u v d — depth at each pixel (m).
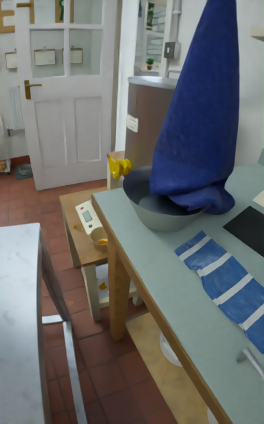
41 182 1.961
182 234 0.378
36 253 0.498
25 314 0.369
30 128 1.627
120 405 0.722
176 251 0.339
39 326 0.374
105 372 0.844
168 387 0.659
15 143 2.283
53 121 1.692
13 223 1.616
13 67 1.761
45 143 1.775
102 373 0.839
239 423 0.144
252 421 0.144
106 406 0.714
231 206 0.431
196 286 0.291
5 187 2.024
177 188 0.390
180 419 0.557
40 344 0.345
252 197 0.497
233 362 0.201
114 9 1.296
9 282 0.422
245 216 0.425
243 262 0.329
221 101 0.305
